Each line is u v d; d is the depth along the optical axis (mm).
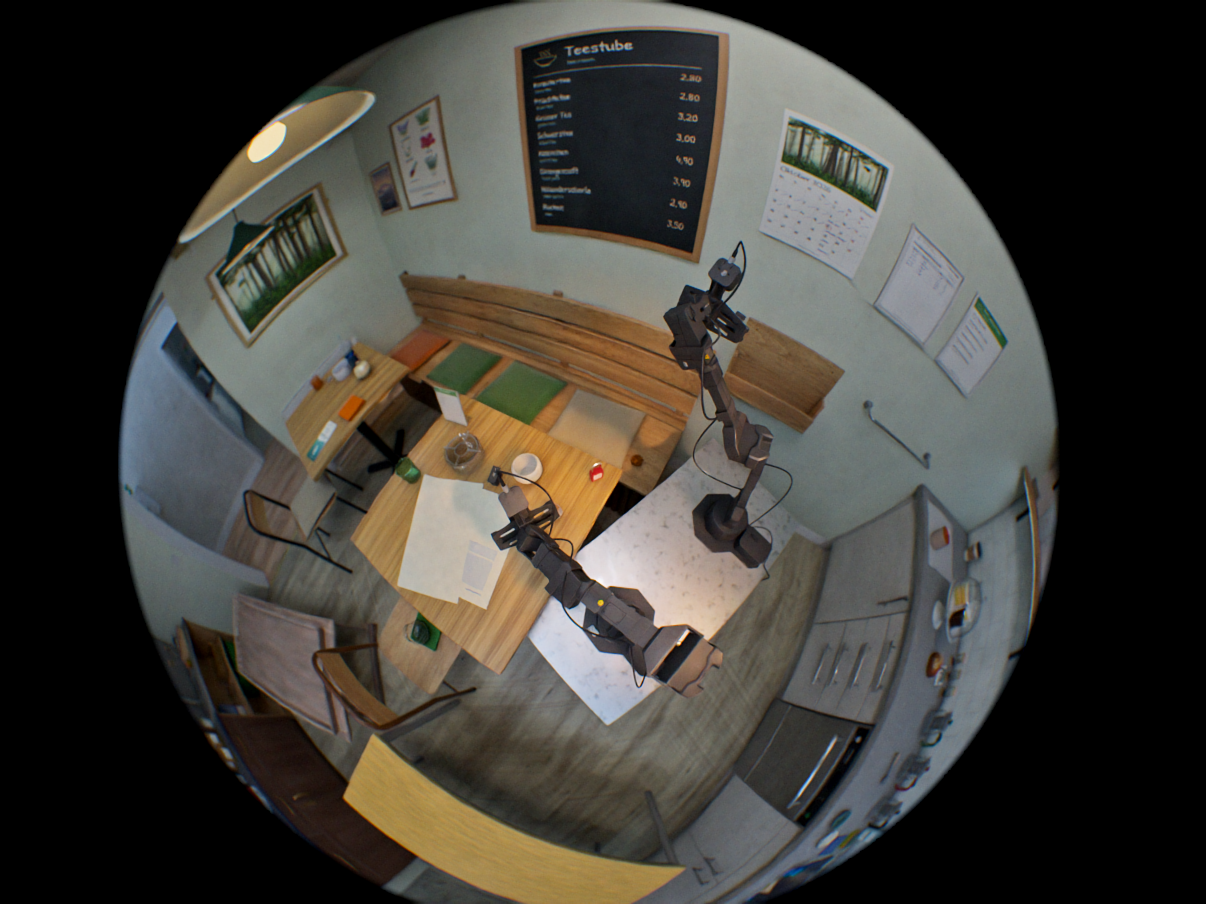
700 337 424
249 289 547
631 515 924
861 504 1020
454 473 901
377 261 1284
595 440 1249
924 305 318
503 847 293
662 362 1095
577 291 1059
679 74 187
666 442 1287
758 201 456
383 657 1173
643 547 875
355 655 1147
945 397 418
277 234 510
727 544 861
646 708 1109
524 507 535
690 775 874
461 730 1016
